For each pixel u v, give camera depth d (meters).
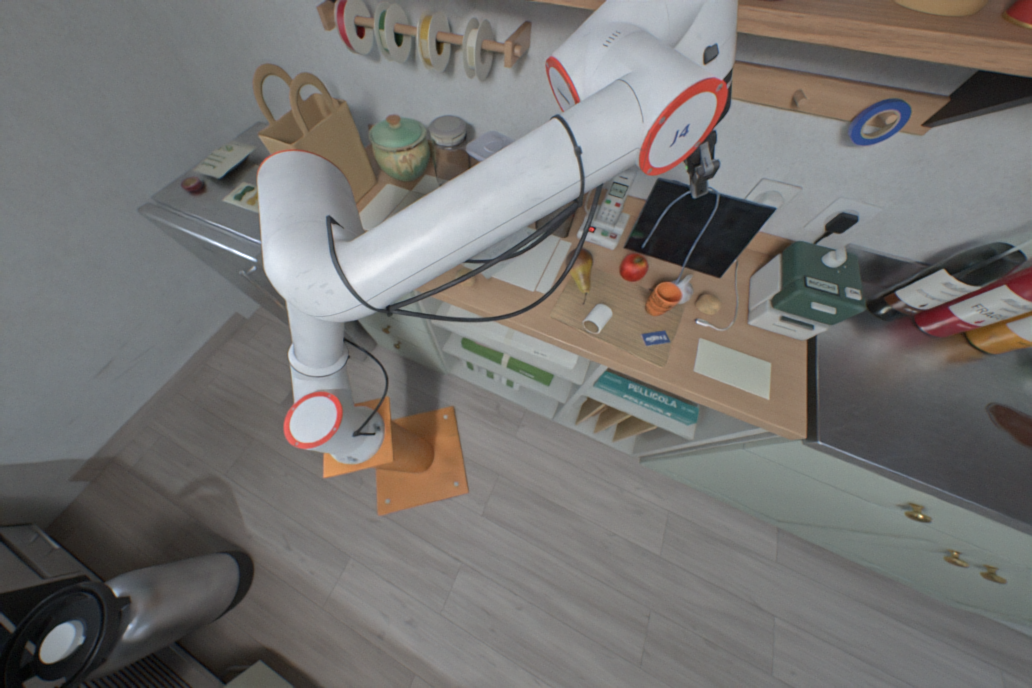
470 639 1.124
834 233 0.683
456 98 0.810
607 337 0.678
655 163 0.288
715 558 1.224
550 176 0.269
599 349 0.667
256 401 1.550
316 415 0.594
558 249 0.798
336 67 0.886
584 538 1.261
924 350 0.654
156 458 1.431
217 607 1.048
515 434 1.456
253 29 0.900
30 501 1.231
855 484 0.661
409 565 1.228
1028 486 0.534
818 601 1.158
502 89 0.743
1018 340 0.603
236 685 0.920
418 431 1.457
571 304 0.719
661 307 0.654
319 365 0.605
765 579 1.191
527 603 1.168
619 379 0.940
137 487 1.375
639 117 0.256
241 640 1.132
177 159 1.241
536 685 1.066
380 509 1.310
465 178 0.278
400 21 0.657
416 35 0.645
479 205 0.274
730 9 0.291
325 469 0.745
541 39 0.631
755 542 1.246
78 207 1.058
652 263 0.775
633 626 1.133
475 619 1.149
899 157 0.551
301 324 0.498
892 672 1.067
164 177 1.227
